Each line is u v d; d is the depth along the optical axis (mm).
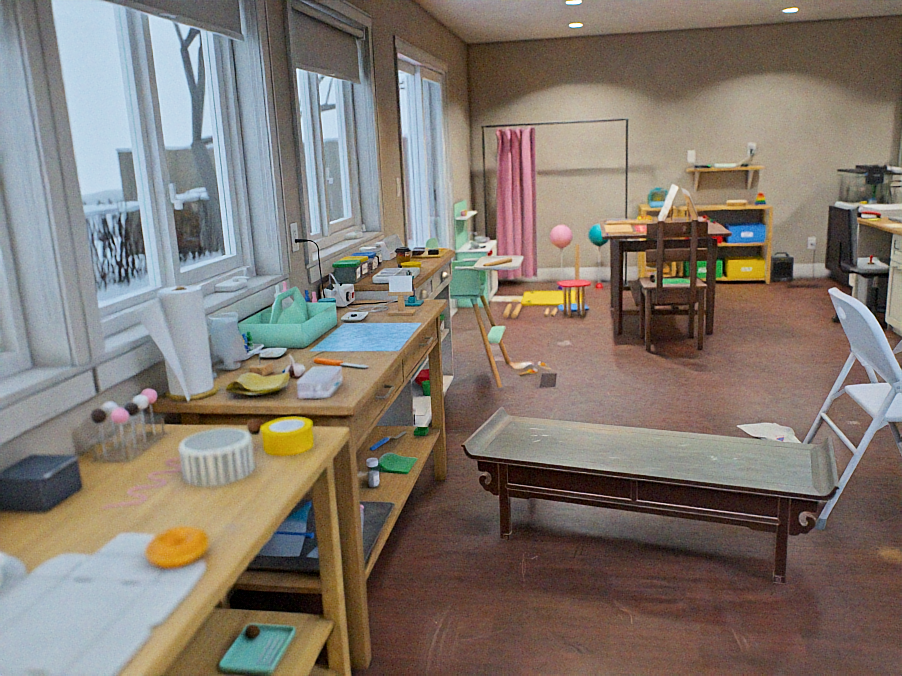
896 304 5469
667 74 7626
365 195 4498
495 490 2874
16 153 1719
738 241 7583
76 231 1814
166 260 2471
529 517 3071
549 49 7749
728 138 7672
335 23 3799
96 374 1901
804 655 2191
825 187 7633
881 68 7309
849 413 4042
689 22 7082
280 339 2604
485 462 2863
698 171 7601
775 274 7698
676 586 2555
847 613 2372
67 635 1138
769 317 6223
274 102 2971
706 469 2641
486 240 7475
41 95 1708
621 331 5878
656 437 2943
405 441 3270
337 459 2071
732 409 4177
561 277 7793
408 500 3267
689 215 7904
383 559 2805
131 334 2132
